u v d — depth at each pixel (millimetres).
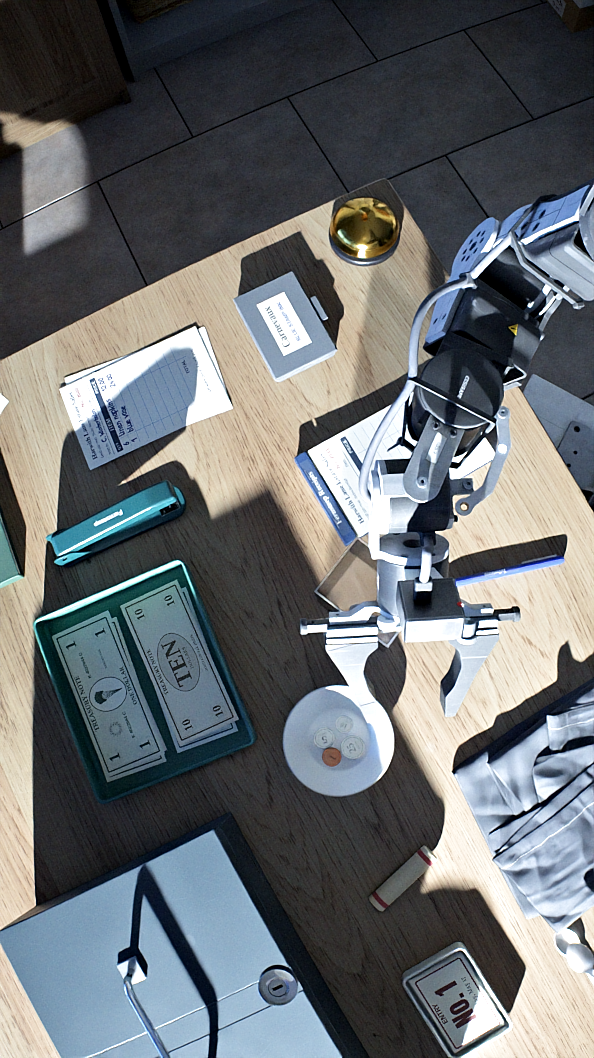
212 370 888
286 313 888
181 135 1846
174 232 1778
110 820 772
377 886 756
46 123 1771
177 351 894
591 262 530
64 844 765
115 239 1775
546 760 773
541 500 852
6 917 745
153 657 806
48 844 765
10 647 815
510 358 612
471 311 618
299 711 779
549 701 800
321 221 936
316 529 846
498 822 766
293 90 1876
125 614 816
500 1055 710
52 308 1734
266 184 1807
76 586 831
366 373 888
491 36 1921
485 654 654
